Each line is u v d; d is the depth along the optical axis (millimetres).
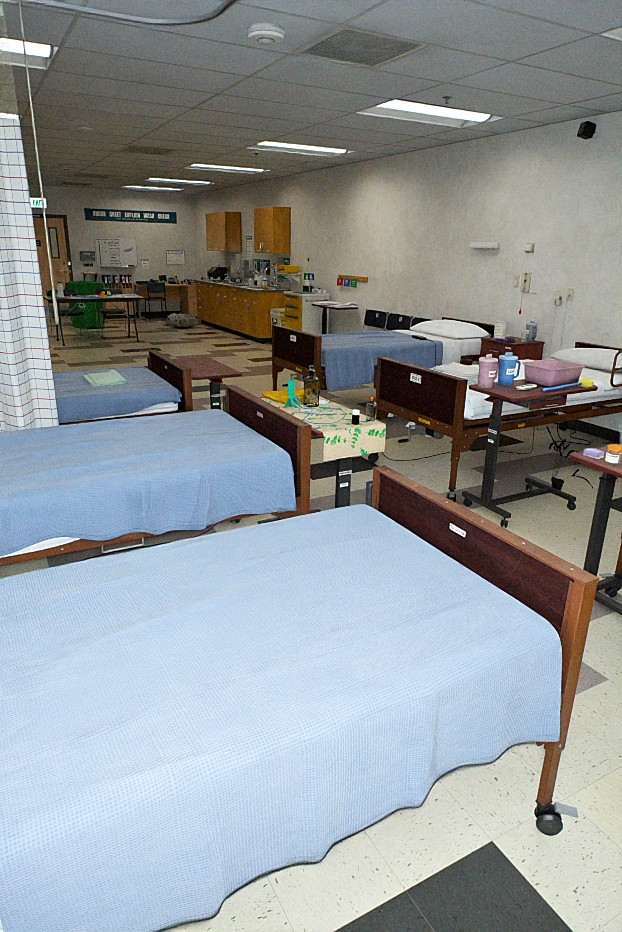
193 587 1657
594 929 1520
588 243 5413
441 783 1927
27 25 3310
